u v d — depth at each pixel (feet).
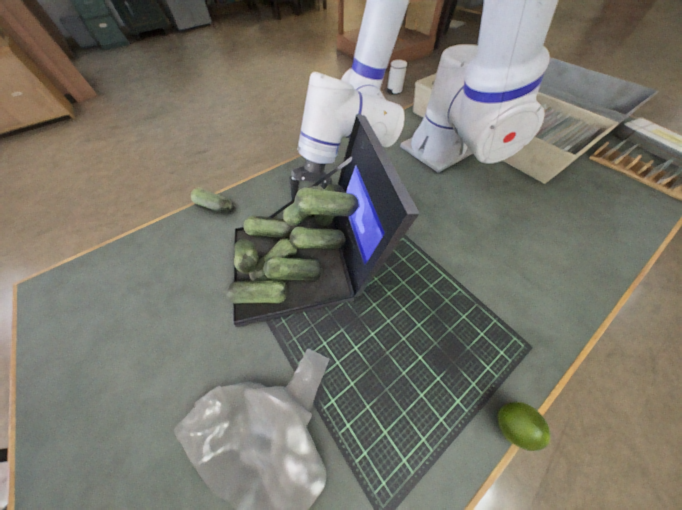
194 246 2.264
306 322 1.838
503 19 1.401
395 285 1.993
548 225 2.319
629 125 2.981
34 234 5.754
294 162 2.927
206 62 11.319
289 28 13.821
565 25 13.182
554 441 3.449
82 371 1.689
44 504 1.323
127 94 9.672
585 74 3.336
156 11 12.638
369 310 1.880
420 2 16.297
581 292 1.938
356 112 1.712
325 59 11.238
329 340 1.762
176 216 2.478
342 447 1.424
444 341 1.742
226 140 7.758
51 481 1.374
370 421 1.491
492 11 1.418
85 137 8.015
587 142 2.592
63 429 1.507
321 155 1.834
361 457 1.398
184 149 7.532
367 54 1.806
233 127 8.175
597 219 2.348
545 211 2.417
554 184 2.628
